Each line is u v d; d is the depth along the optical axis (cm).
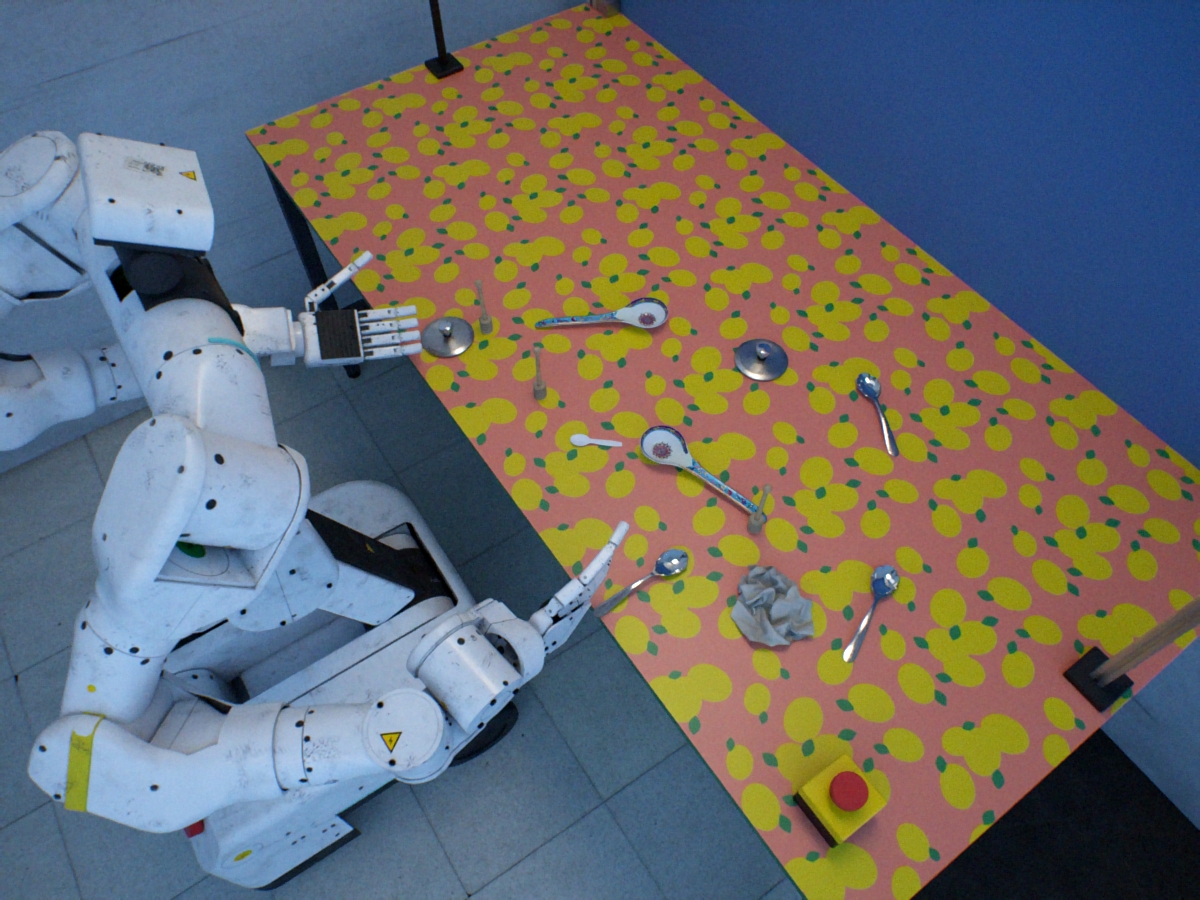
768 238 149.3
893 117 139.0
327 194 155.6
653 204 154.1
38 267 94.8
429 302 141.0
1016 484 121.8
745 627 109.1
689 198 155.0
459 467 211.2
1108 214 115.9
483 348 135.6
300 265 217.9
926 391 130.9
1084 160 115.0
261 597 113.2
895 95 136.4
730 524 118.3
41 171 88.6
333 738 80.7
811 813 95.4
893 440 125.3
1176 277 112.1
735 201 154.5
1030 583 113.4
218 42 168.0
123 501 71.5
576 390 131.0
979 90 123.3
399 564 150.1
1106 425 127.5
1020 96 118.3
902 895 93.0
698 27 168.7
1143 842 164.5
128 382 110.5
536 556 197.9
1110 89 107.5
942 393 130.7
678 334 137.2
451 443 215.1
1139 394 125.4
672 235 149.7
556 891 159.7
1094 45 106.4
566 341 136.4
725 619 110.6
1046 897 159.3
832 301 141.1
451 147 162.9
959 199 135.9
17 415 100.4
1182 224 108.1
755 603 110.6
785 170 159.3
